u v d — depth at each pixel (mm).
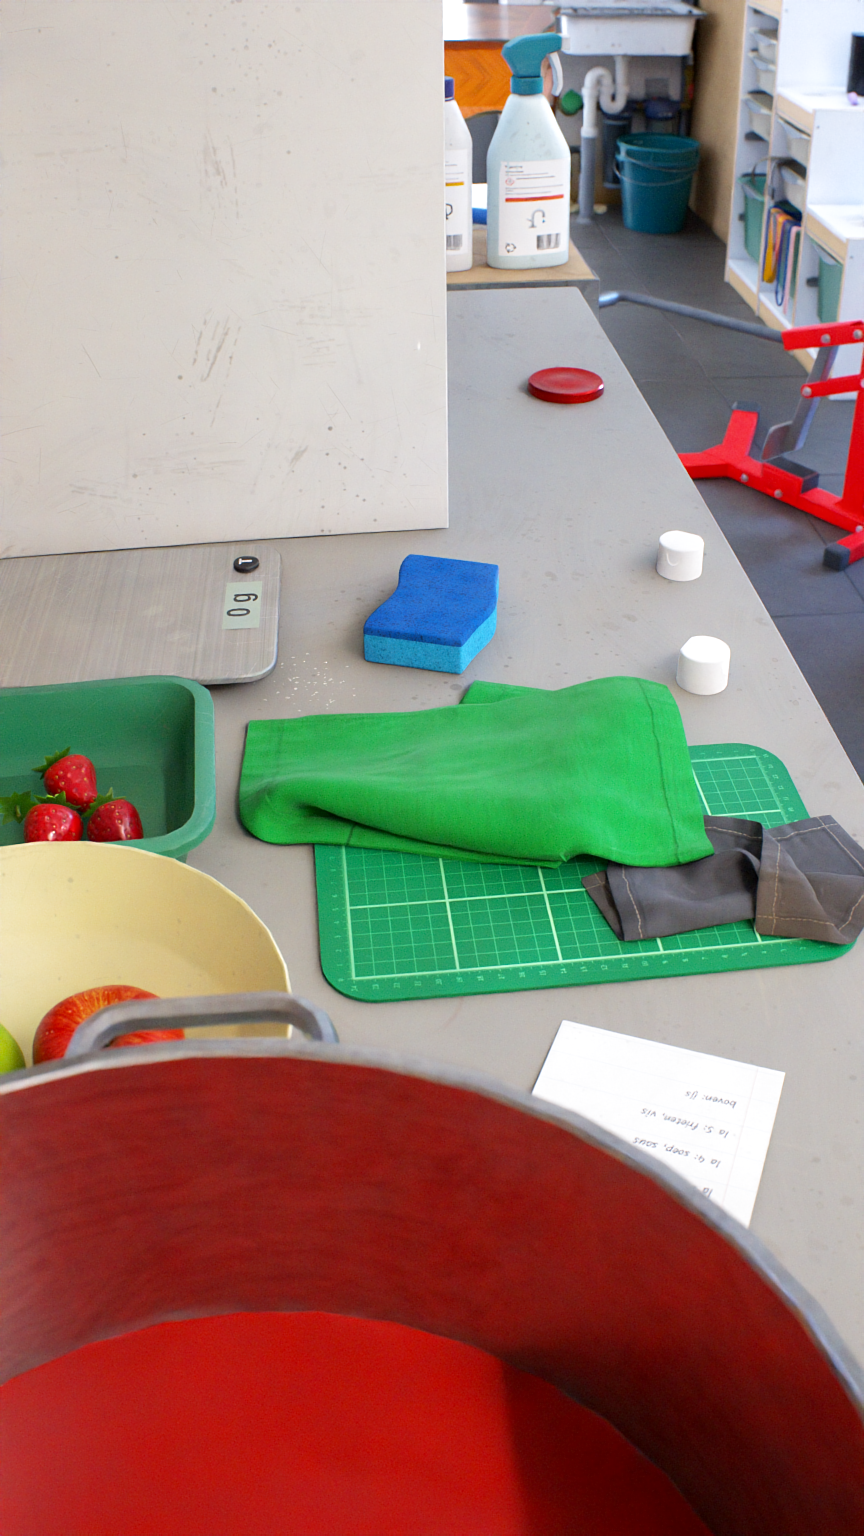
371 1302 421
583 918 706
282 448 996
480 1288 398
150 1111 368
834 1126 600
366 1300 420
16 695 798
